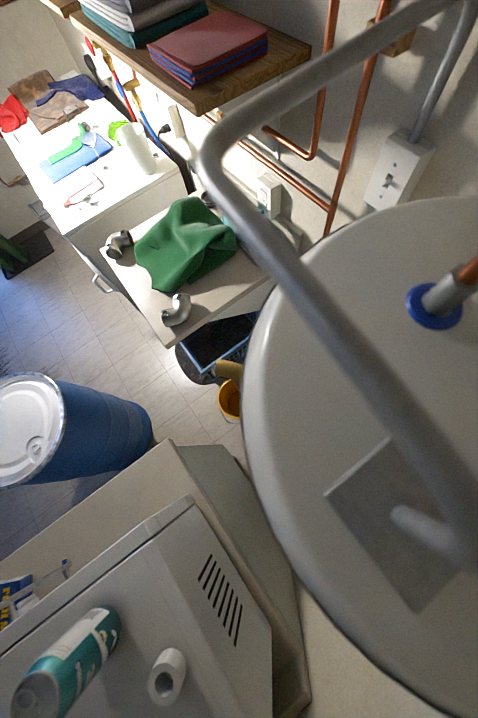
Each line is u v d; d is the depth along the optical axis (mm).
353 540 171
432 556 158
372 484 175
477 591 155
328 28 357
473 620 151
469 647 147
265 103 173
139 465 689
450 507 89
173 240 923
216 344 1776
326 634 552
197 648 341
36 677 253
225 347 1756
